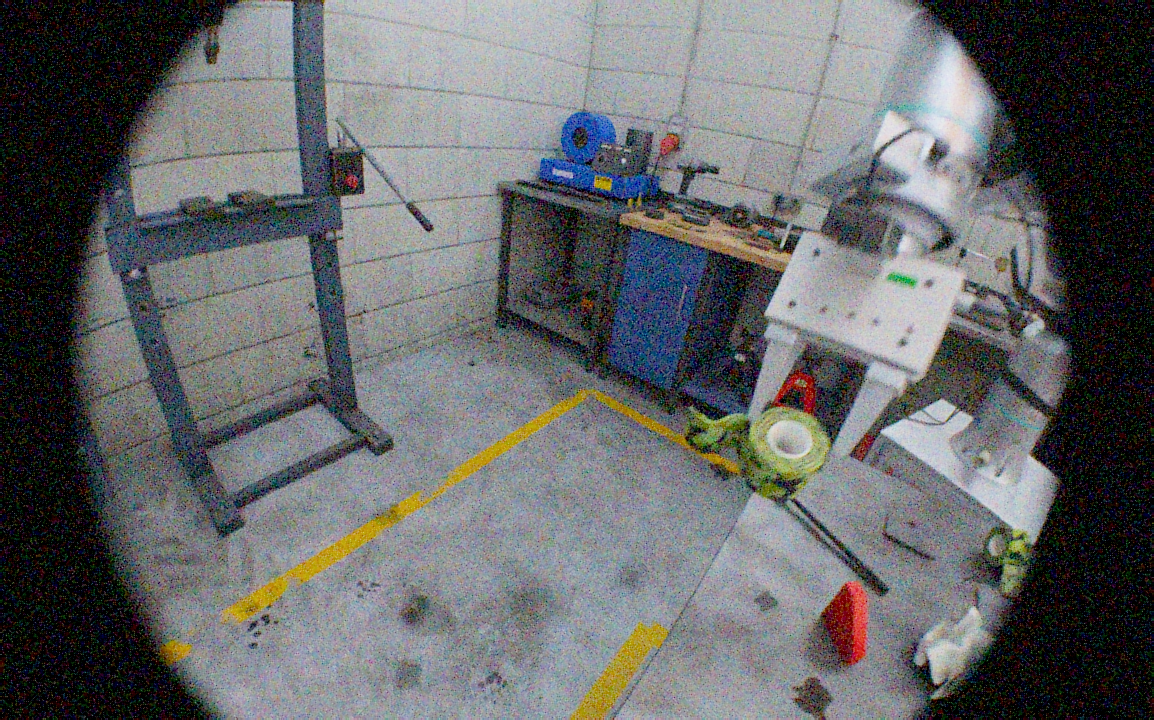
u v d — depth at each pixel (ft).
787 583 1.581
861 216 0.846
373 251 6.574
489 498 5.338
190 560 3.941
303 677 3.291
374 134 5.821
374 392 6.860
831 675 1.275
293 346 6.126
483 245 8.337
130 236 3.244
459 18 6.004
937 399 6.725
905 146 0.875
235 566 4.015
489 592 4.285
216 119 4.240
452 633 3.871
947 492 2.293
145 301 3.601
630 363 7.480
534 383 7.687
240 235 4.057
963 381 6.393
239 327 5.397
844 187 1.061
